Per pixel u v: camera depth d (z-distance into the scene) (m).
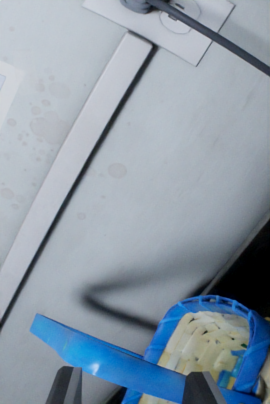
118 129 0.407
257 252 0.460
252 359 0.276
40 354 0.558
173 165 0.428
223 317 0.385
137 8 0.316
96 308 0.517
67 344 0.257
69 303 0.511
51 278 0.492
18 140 0.408
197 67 0.380
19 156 0.416
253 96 0.394
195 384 0.145
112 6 0.346
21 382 0.591
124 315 0.524
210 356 0.444
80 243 0.469
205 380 0.148
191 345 0.443
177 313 0.438
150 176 0.433
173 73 0.382
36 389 0.600
